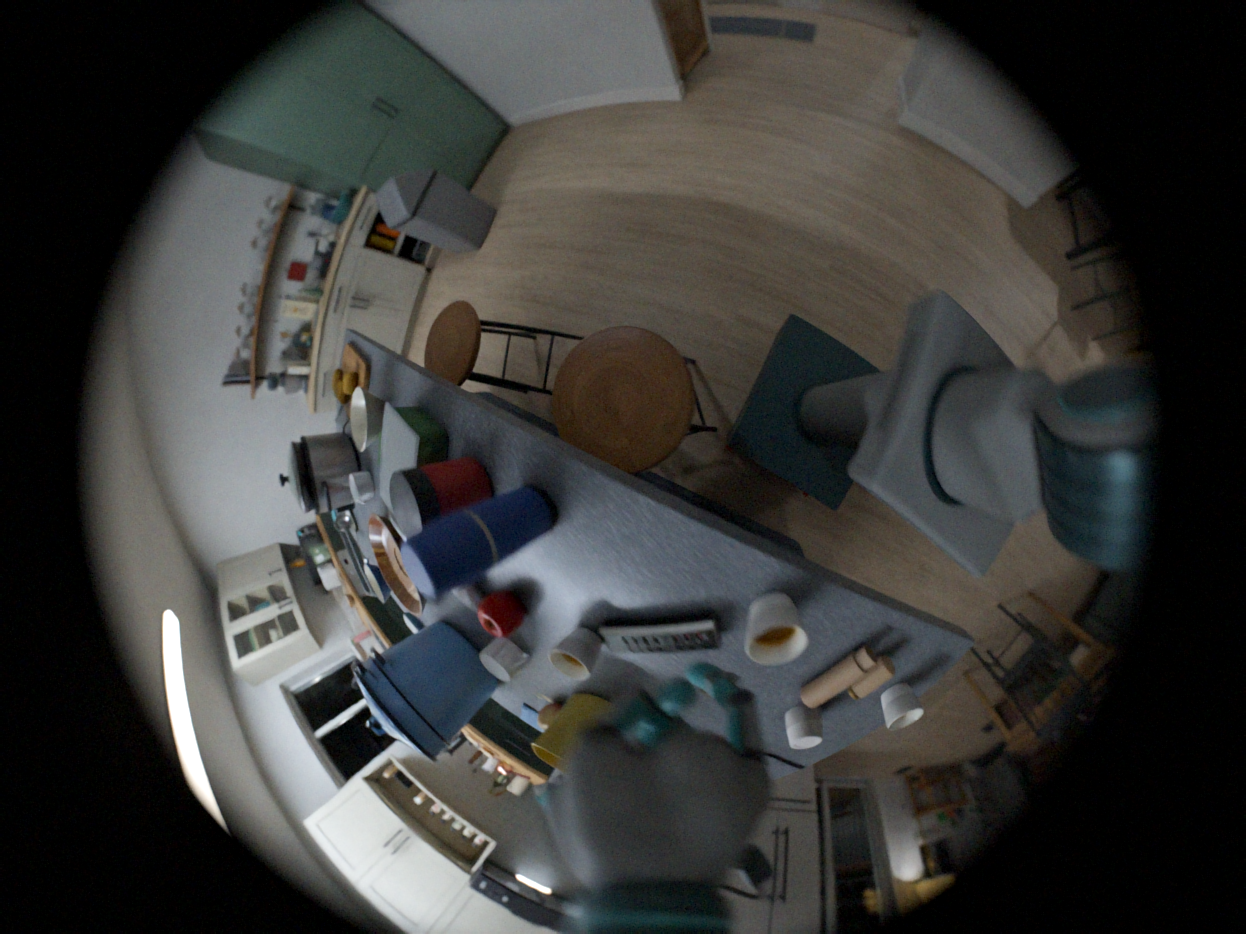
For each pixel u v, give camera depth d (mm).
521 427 341
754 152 753
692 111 768
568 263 1230
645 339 524
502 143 1249
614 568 313
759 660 204
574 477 313
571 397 601
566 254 1225
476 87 631
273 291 679
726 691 146
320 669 879
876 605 201
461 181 1259
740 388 1057
